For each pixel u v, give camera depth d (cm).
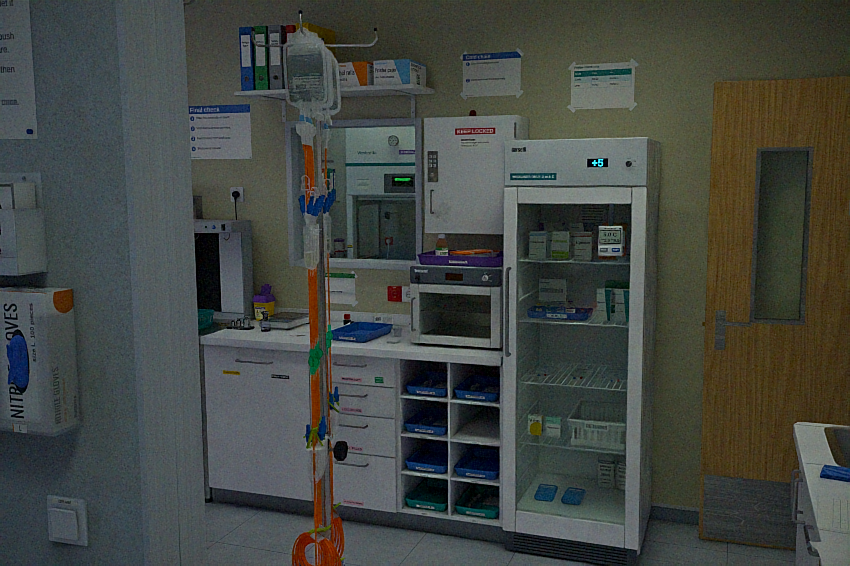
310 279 178.3
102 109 137.3
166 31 143.3
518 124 393.4
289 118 457.9
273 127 461.9
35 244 142.4
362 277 454.4
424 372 418.3
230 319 454.3
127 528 146.0
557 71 405.7
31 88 141.5
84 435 146.8
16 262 138.9
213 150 476.5
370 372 394.2
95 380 144.6
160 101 142.4
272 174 465.6
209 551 383.1
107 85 136.4
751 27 374.7
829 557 171.2
